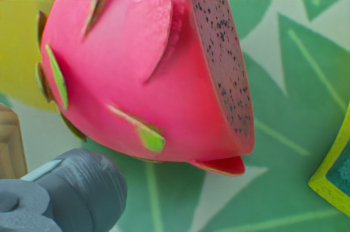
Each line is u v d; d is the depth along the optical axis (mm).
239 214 240
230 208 240
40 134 233
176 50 166
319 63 269
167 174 239
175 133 180
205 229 235
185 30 165
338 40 274
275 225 242
